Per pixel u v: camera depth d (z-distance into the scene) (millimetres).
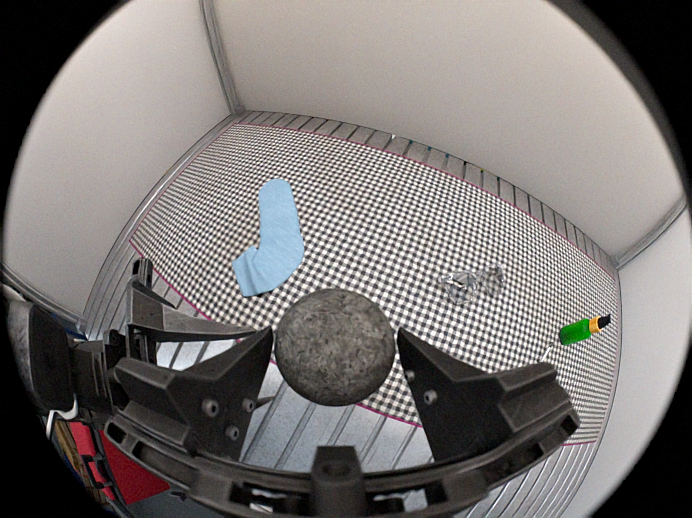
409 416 265
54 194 138
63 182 159
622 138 144
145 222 417
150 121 355
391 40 300
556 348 289
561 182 363
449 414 66
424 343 99
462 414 59
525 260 371
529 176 415
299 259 368
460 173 469
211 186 453
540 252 379
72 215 220
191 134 520
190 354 295
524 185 444
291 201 421
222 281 352
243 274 347
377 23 270
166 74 304
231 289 346
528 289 344
